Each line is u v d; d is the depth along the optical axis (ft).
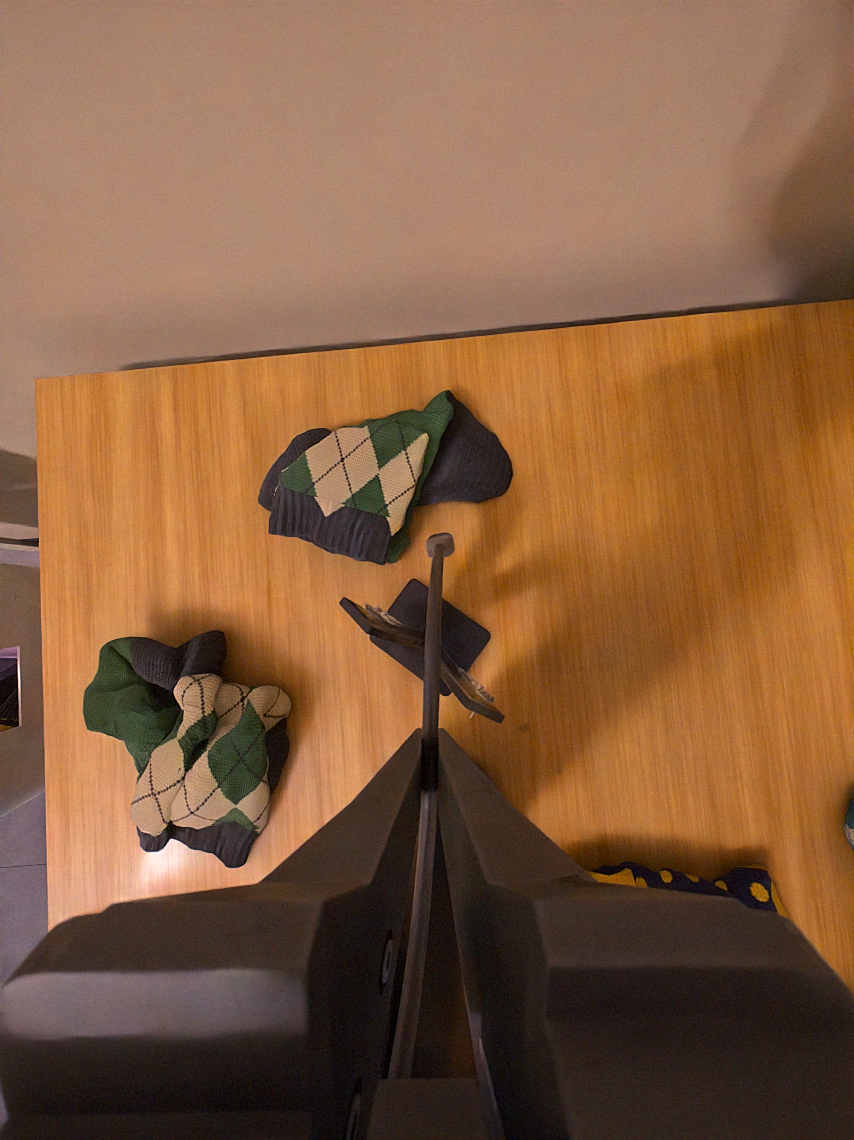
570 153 0.638
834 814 0.834
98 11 0.450
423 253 0.800
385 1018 0.239
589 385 0.898
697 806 0.842
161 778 0.748
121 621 0.894
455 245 0.788
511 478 0.882
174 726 0.775
